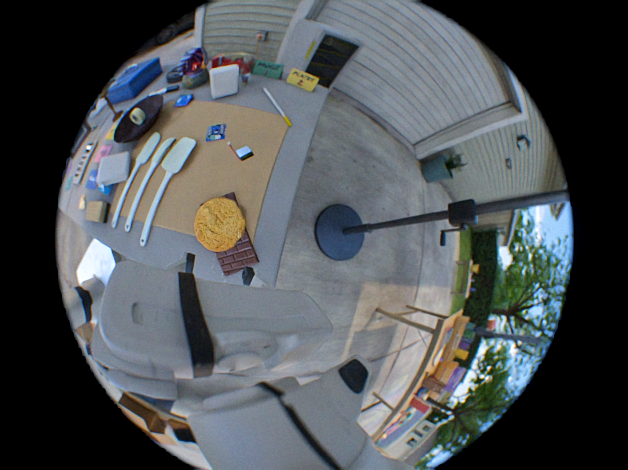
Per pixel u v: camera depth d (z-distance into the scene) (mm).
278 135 307
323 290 1138
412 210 1717
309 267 1104
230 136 261
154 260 188
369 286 1329
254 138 284
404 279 1567
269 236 291
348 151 1336
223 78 183
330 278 1168
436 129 1424
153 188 187
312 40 460
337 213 1156
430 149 1664
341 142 1312
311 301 160
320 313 142
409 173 1787
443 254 2160
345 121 1371
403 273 1560
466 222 353
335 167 1255
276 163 304
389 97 1275
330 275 1169
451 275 2402
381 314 1392
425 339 1914
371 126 1552
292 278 1048
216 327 73
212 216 230
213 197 249
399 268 1529
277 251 296
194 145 214
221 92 225
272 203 297
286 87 322
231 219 245
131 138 112
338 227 1137
